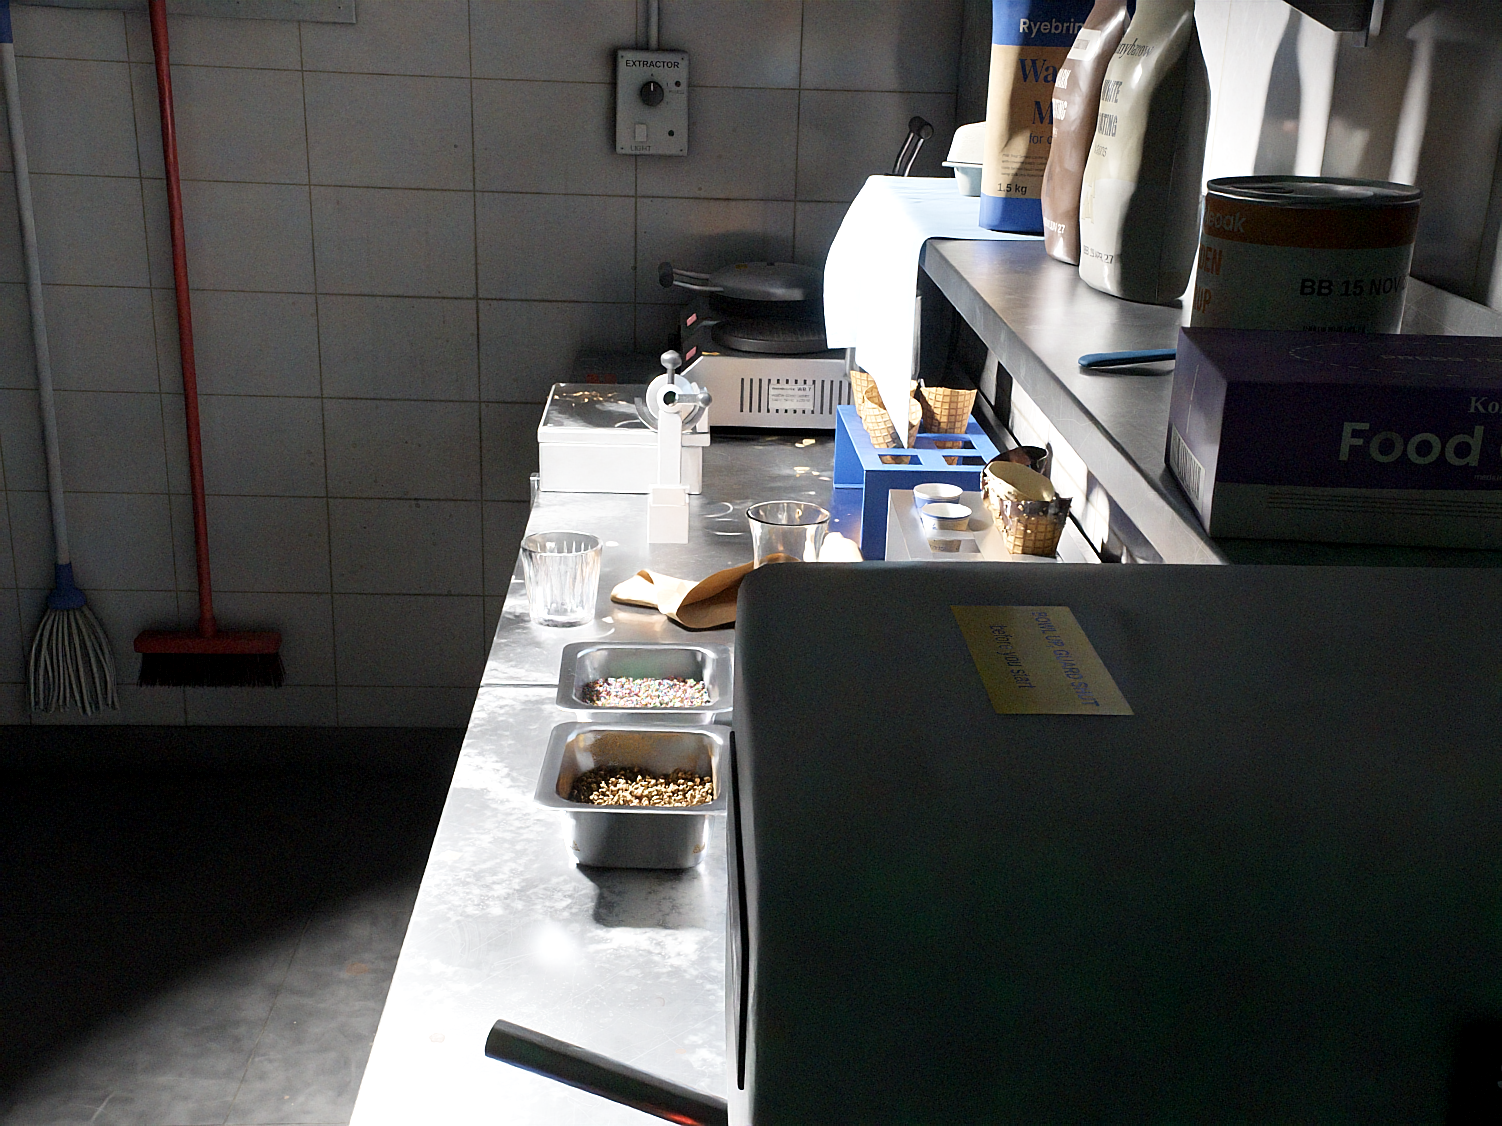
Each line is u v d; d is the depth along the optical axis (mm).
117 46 3223
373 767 3676
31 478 3471
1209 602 457
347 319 3389
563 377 3437
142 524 3507
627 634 1935
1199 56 1214
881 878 334
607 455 2446
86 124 3264
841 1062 343
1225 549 709
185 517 3505
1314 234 854
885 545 2206
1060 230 1425
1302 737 376
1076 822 341
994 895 335
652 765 1536
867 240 1950
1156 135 1229
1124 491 851
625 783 1507
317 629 3588
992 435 2646
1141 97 1230
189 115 3263
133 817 3474
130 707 3629
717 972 1283
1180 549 756
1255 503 717
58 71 3234
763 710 391
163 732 3637
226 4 3193
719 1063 1178
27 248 3271
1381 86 1305
